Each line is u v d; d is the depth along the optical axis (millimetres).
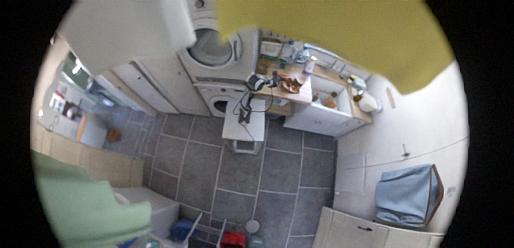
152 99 1546
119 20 69
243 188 1686
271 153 1837
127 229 104
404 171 459
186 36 176
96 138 1521
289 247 1393
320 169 1765
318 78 1246
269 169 1769
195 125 1946
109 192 159
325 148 1865
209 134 1906
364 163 1061
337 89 1304
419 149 356
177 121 1964
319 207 1586
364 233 626
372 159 980
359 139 1271
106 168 886
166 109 1876
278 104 1526
